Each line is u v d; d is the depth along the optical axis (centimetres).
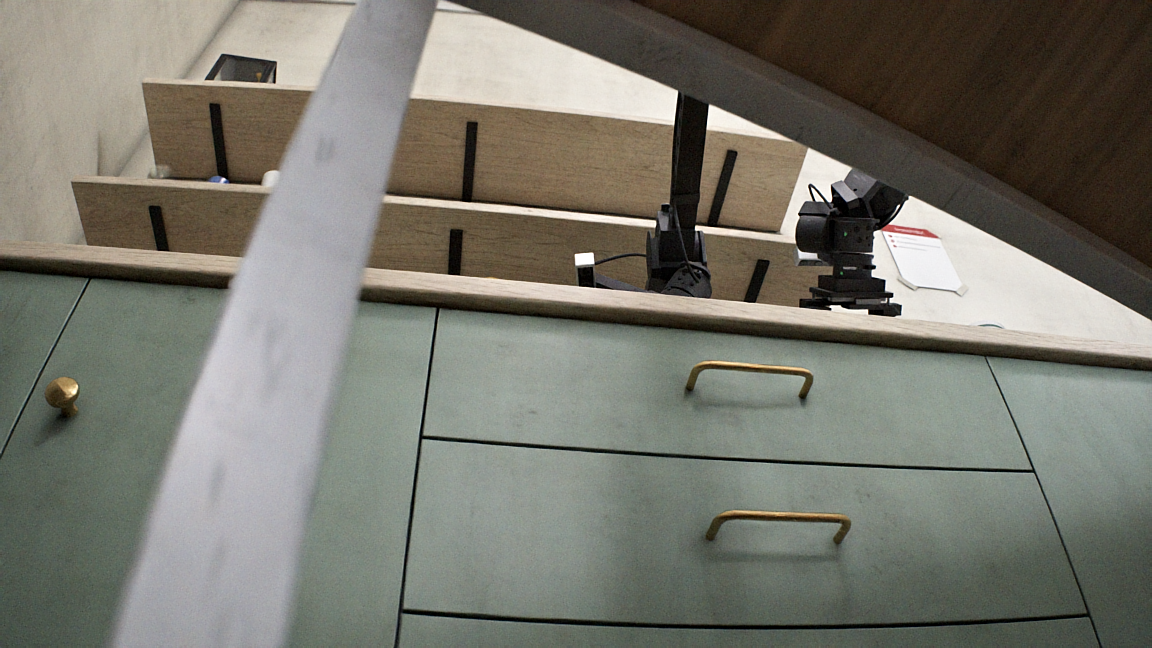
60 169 138.2
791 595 64.3
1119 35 48.1
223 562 16.2
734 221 176.7
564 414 74.8
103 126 153.9
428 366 76.7
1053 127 53.2
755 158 166.1
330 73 29.5
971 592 66.1
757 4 47.9
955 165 53.2
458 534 64.7
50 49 127.6
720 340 84.1
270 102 155.3
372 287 80.9
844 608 63.9
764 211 175.0
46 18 124.1
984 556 68.9
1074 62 49.7
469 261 140.6
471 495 67.4
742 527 68.5
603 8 45.1
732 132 162.2
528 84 210.8
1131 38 48.2
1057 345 88.7
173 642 14.6
